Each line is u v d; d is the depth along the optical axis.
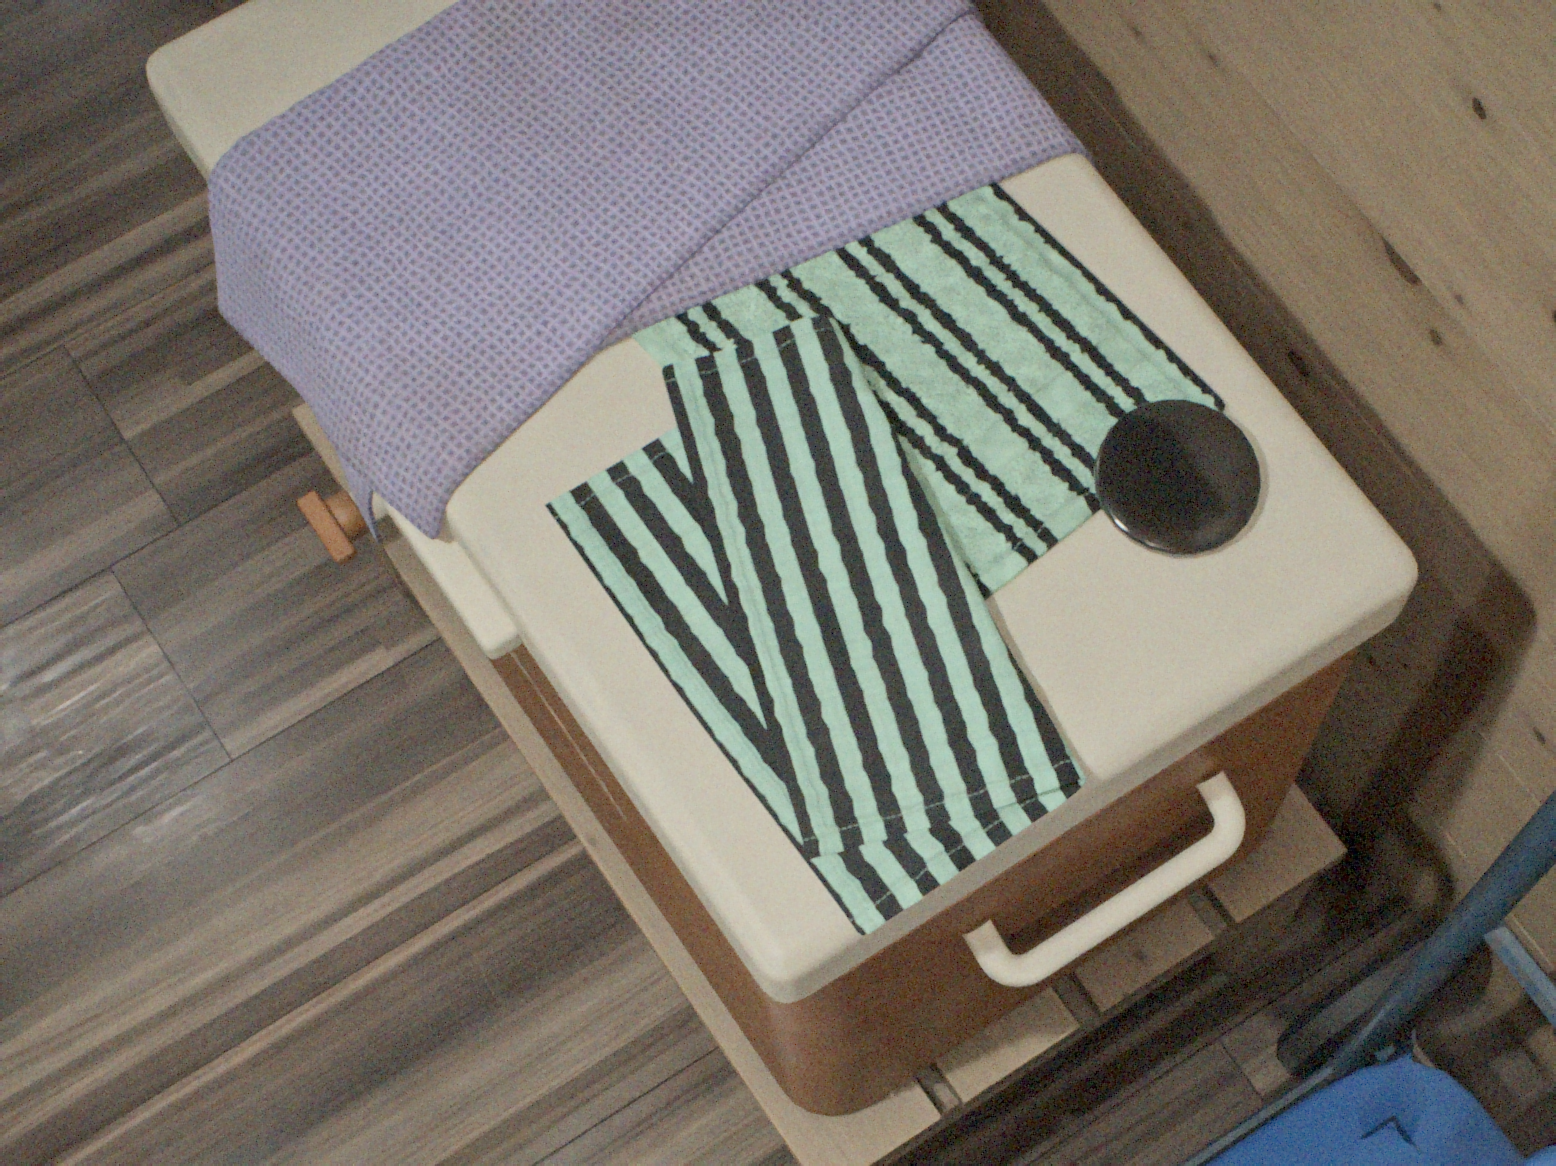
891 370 0.994
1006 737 0.938
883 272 1.009
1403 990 1.189
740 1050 1.288
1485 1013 1.527
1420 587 1.251
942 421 0.987
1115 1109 1.505
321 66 1.043
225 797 1.562
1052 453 0.983
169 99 1.042
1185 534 0.963
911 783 0.938
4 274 1.683
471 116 1.024
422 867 1.549
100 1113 1.495
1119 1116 1.503
